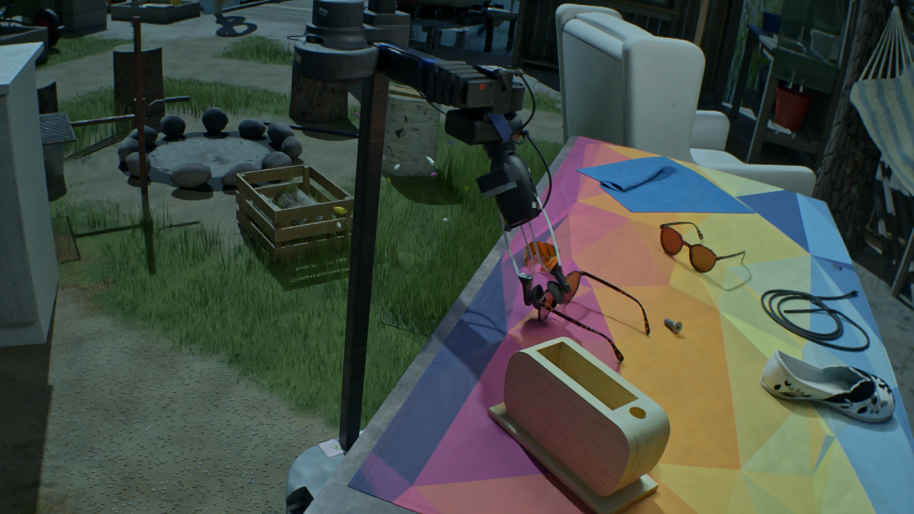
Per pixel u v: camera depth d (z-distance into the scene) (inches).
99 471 67.36
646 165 69.86
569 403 29.41
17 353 82.32
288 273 105.26
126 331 88.73
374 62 42.57
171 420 75.15
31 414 73.23
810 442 33.37
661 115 82.04
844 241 134.73
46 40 219.80
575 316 42.55
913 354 100.19
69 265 102.03
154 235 112.59
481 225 119.50
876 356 41.39
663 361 39.04
